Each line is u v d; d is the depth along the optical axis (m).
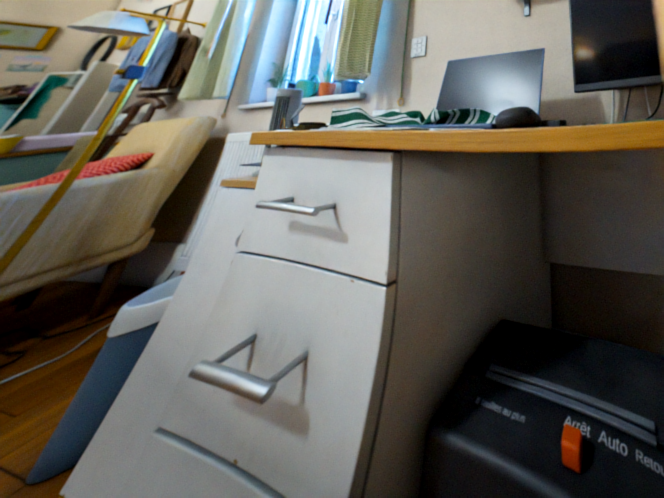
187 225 1.677
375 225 0.384
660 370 0.416
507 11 1.115
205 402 0.423
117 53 2.948
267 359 0.401
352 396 0.336
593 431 0.346
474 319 0.487
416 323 0.383
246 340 0.414
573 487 0.308
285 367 0.360
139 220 1.492
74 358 1.225
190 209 1.714
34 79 3.030
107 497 0.698
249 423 0.384
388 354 0.349
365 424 0.323
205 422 0.413
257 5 2.093
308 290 0.405
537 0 1.075
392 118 0.767
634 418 0.356
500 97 0.787
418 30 1.281
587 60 0.782
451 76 0.888
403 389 0.359
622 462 0.324
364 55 1.178
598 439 0.340
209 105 1.994
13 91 2.822
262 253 0.465
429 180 0.453
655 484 0.312
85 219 1.405
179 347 0.755
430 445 0.355
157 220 1.807
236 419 0.394
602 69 0.759
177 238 1.674
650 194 0.712
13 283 1.327
